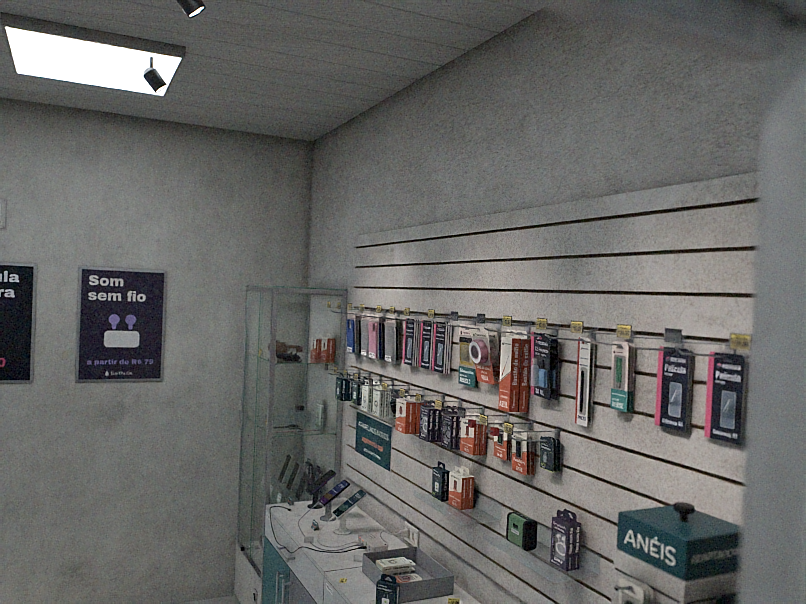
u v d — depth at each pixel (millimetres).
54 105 3644
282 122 3808
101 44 2556
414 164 2971
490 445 2340
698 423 1573
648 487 1702
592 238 1913
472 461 2446
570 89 2046
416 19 2311
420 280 2847
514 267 2246
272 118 3728
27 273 3609
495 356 2265
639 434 1734
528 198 2219
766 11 524
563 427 2000
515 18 2267
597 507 1862
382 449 3130
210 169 3998
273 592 3218
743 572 608
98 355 3769
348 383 3351
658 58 1740
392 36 2472
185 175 3939
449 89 2712
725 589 1277
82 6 2323
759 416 592
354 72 2893
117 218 3794
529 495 2136
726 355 1497
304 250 4255
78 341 3725
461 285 2547
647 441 1710
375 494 3191
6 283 3570
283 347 3871
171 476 3965
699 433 1570
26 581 3666
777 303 580
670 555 1267
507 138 2337
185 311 3966
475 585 2431
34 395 3652
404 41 2516
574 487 1949
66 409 3719
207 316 4019
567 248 2008
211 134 3993
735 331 1493
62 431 3715
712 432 1522
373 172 3376
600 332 1729
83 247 3727
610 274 1845
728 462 1499
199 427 4022
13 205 3580
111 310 3789
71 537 3752
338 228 3797
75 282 3716
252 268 4122
